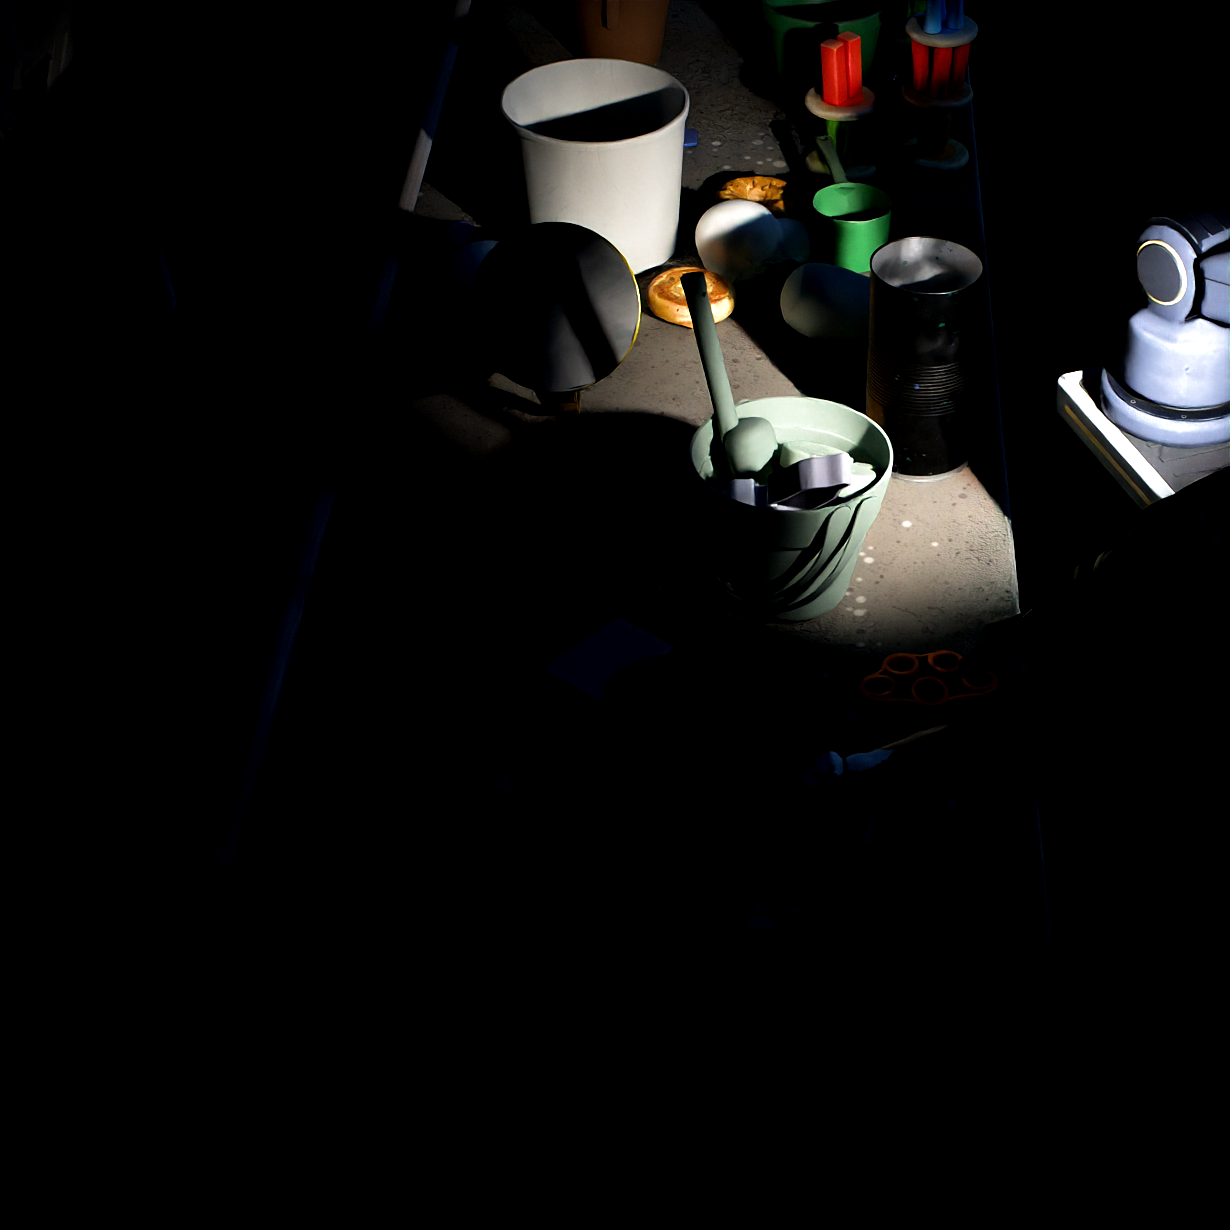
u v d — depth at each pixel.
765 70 2.937
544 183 2.473
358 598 2.071
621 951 1.829
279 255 3.128
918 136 2.752
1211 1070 2.311
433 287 2.517
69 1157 1.939
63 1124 1.916
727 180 2.720
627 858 1.874
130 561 2.904
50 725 2.798
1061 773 3.171
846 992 1.889
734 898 1.845
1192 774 2.081
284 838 1.876
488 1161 1.997
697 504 2.112
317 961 1.828
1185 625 2.028
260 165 4.353
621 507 2.230
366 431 2.309
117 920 1.925
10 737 3.053
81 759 2.481
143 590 2.694
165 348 3.875
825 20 2.886
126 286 4.016
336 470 2.107
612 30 2.869
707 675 1.915
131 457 3.435
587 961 1.834
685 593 2.134
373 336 2.321
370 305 2.356
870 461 2.099
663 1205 1.954
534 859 1.869
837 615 2.119
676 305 2.455
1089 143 4.544
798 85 2.818
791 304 2.417
